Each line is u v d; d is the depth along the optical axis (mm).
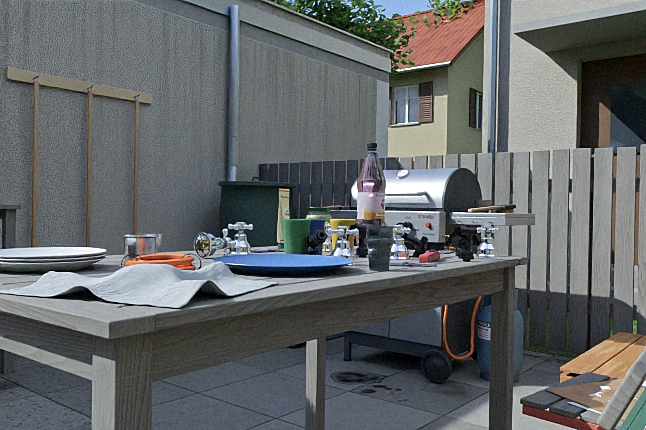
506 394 1605
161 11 4342
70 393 2720
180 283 767
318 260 1267
